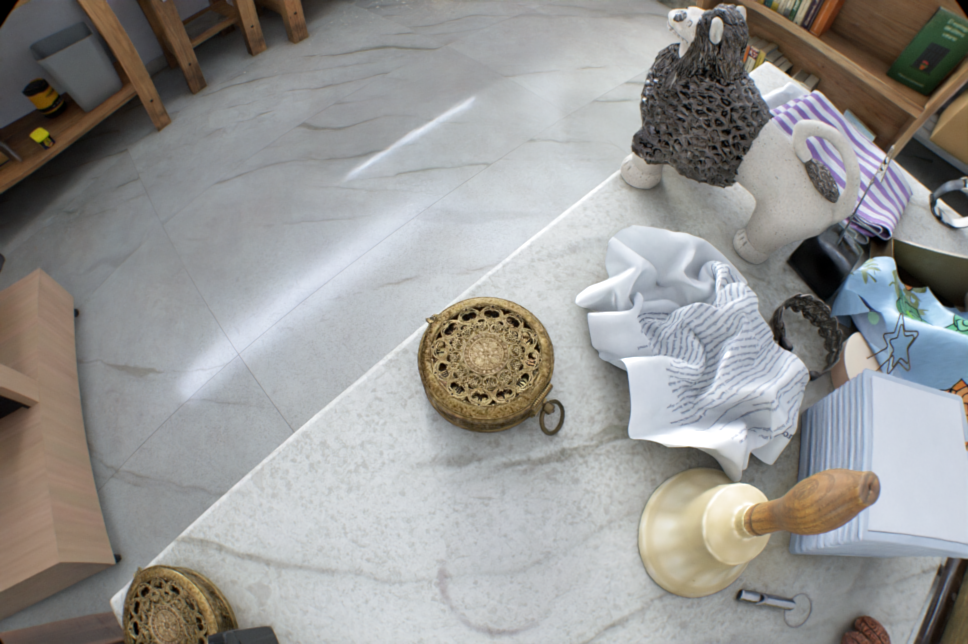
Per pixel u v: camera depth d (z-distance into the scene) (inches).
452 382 11.04
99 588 33.42
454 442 11.64
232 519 10.63
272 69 65.56
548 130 57.87
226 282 48.39
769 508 7.36
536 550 10.56
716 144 11.79
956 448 8.09
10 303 36.90
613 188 15.06
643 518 10.69
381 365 12.47
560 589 10.16
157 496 38.30
